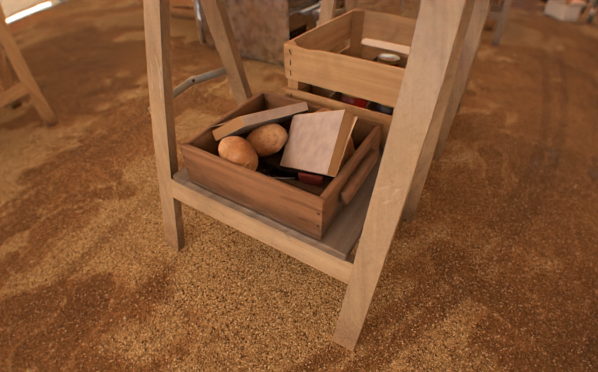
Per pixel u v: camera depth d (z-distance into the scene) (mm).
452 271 746
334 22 855
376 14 926
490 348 609
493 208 901
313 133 567
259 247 792
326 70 681
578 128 1257
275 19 1465
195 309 669
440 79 353
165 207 729
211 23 660
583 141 1183
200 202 656
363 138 670
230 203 600
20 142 1135
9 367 542
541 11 3053
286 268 749
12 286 682
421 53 352
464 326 646
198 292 699
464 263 763
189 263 755
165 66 563
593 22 3022
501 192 952
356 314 565
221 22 644
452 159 1070
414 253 784
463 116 1288
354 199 608
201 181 615
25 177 980
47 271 721
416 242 809
